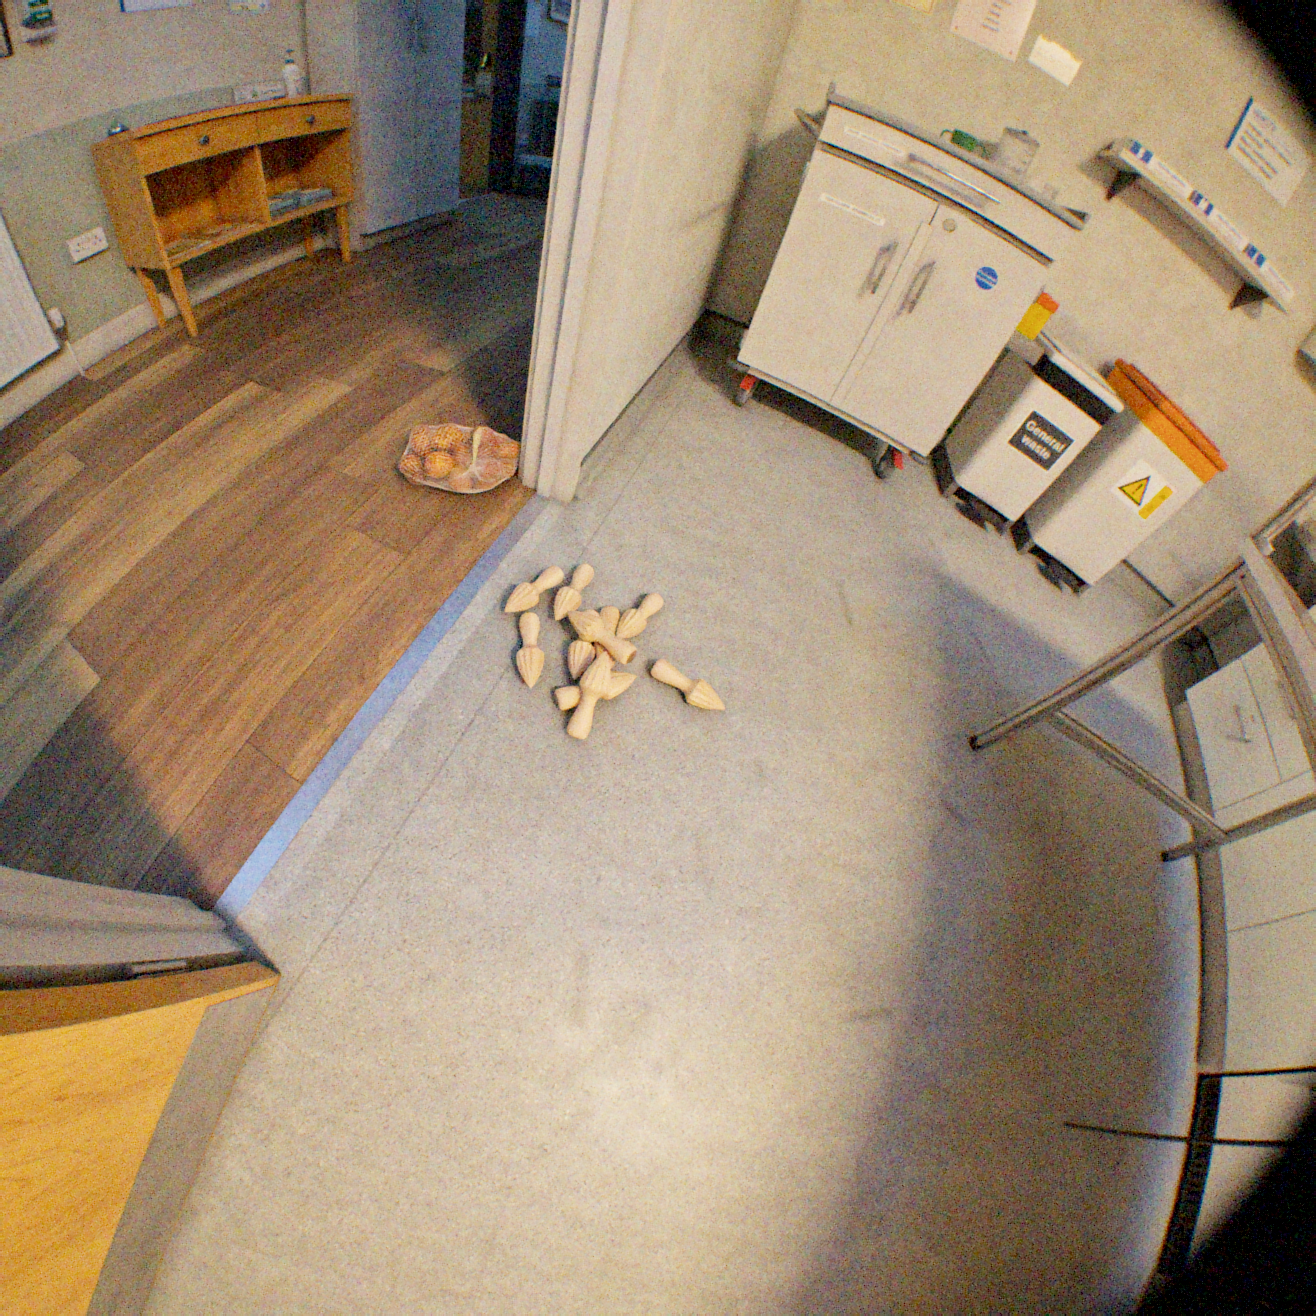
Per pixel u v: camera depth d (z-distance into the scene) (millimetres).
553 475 1051
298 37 1202
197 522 987
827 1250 310
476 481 1026
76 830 600
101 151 902
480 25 4865
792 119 995
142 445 1133
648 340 1053
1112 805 737
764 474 1248
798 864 692
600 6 356
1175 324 637
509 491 1106
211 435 1163
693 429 1329
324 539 985
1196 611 354
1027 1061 441
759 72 748
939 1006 535
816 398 1255
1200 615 352
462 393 1323
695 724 825
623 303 761
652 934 628
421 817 703
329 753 741
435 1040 524
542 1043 533
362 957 579
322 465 1113
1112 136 446
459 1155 431
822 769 789
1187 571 1010
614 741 798
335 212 1931
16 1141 118
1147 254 587
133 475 1064
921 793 765
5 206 795
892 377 1066
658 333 1113
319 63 1311
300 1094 454
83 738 689
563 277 706
